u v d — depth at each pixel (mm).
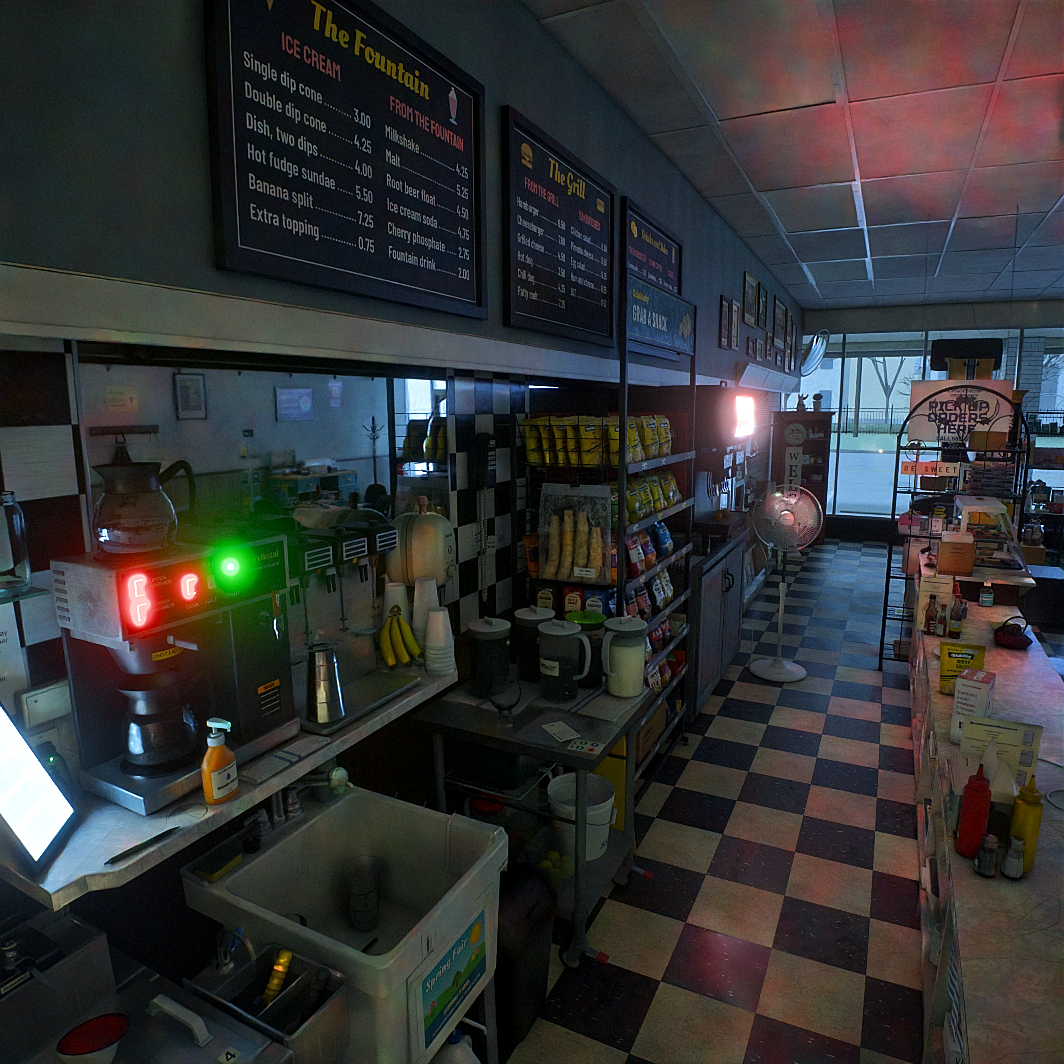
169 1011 1124
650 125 3356
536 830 2692
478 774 2406
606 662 2418
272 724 1590
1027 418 8392
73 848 1219
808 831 3044
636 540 3027
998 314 8697
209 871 1540
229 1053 1084
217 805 1369
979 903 1489
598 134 2947
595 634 2511
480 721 2315
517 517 3133
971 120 3198
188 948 1718
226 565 1431
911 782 3425
